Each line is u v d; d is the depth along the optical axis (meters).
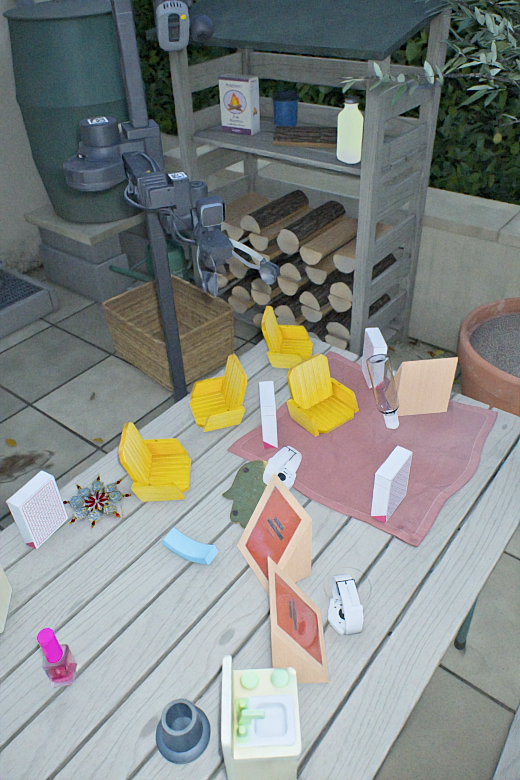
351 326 2.161
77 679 0.717
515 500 0.902
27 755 0.653
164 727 0.627
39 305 2.769
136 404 2.271
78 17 2.254
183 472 0.967
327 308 2.272
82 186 1.286
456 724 1.333
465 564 0.818
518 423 1.034
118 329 2.384
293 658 0.665
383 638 0.743
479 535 0.854
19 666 0.733
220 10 2.005
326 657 0.724
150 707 0.687
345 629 0.718
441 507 0.894
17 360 2.539
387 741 0.648
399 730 0.658
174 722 0.663
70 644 0.752
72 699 0.698
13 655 0.744
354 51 1.589
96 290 2.847
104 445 2.102
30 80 2.377
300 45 1.676
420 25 1.633
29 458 2.062
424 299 2.405
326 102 2.741
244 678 0.610
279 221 2.299
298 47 1.683
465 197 2.292
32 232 3.131
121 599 0.799
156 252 1.545
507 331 1.848
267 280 1.105
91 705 0.692
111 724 0.675
